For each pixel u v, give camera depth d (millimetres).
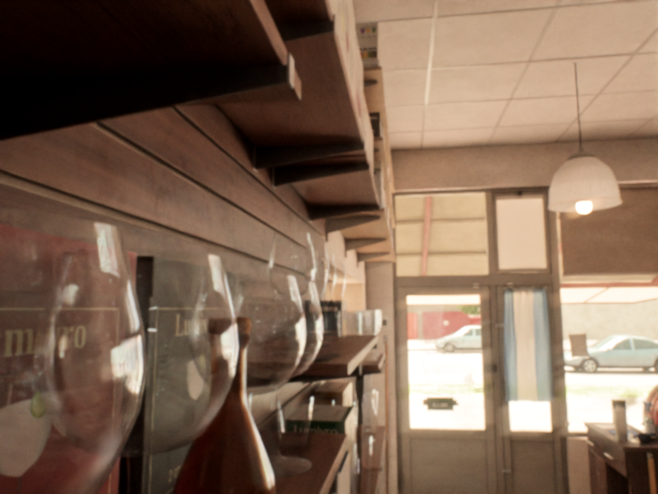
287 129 1135
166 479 486
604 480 4000
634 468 3595
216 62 406
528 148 4950
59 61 406
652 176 4775
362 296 4672
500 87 3673
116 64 410
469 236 6307
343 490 865
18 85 438
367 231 2973
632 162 4811
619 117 4280
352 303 4678
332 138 1193
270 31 371
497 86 3656
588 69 3411
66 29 359
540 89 3714
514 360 4783
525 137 4756
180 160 839
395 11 2721
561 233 4839
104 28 357
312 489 536
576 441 4624
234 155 1110
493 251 4941
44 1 326
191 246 874
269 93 464
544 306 4791
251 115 1054
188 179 904
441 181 5027
